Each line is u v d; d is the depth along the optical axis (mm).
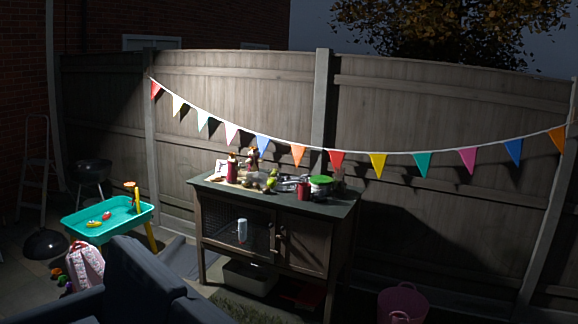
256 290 2578
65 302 1553
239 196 2235
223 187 2326
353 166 2540
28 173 3716
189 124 3117
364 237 2662
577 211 1920
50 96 3853
